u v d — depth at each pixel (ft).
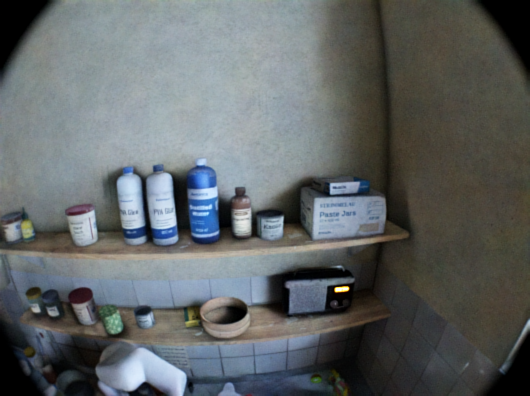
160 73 2.432
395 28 2.372
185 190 2.779
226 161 2.778
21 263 2.575
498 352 1.188
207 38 2.417
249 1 2.363
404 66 2.418
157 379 1.659
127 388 1.525
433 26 1.762
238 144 2.756
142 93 2.451
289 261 3.171
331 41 2.616
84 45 2.144
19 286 2.635
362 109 2.868
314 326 2.781
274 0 2.397
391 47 2.561
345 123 2.878
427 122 2.238
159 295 3.020
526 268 1.102
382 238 2.554
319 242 2.467
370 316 2.851
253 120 2.719
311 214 2.514
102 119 2.431
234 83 2.592
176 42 2.371
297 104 2.747
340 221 2.497
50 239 2.349
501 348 1.170
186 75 2.488
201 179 2.297
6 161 2.226
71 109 2.317
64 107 2.289
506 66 1.094
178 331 2.658
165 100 2.517
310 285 2.848
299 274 3.015
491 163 1.482
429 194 2.330
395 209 2.969
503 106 1.247
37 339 2.728
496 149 1.408
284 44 2.558
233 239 2.576
